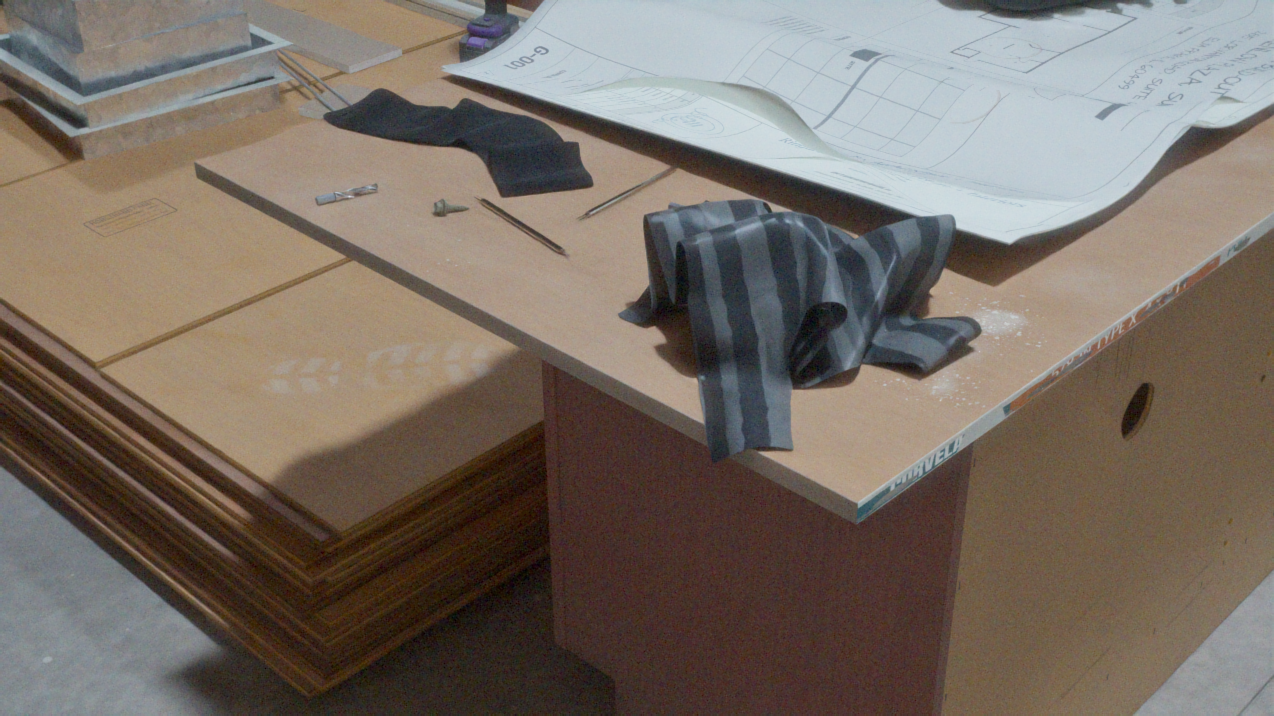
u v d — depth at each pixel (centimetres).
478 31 280.3
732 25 146.2
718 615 160.6
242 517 183.1
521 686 195.2
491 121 139.5
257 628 193.4
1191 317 156.7
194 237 233.8
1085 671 171.3
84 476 219.0
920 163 128.5
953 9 163.7
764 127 137.6
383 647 190.3
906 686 144.7
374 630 186.1
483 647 201.3
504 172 129.2
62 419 212.2
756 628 157.0
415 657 199.8
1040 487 144.0
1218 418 173.8
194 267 225.7
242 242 232.3
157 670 198.2
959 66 149.5
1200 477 176.5
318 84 285.5
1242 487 189.3
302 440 188.0
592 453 165.0
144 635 203.8
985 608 144.7
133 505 207.2
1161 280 114.2
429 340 207.7
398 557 188.1
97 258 228.3
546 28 152.7
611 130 138.3
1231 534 192.9
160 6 258.1
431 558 189.6
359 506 176.7
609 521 167.6
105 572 214.8
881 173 120.5
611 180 129.5
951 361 104.8
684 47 145.5
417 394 196.5
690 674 168.0
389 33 308.2
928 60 150.9
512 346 206.2
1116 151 124.8
